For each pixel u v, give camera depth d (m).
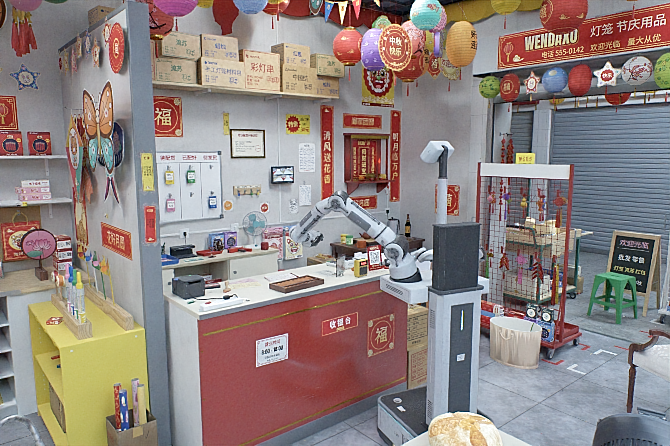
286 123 5.090
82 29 3.835
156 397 2.851
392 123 6.046
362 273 3.279
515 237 5.544
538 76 4.736
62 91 3.771
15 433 3.132
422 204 6.010
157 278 2.780
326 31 5.286
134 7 2.553
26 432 3.143
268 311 2.807
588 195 8.624
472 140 5.392
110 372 2.692
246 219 4.918
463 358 2.644
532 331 4.201
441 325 2.567
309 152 5.311
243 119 4.781
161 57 3.967
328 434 3.116
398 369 3.565
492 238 5.362
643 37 3.796
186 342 2.691
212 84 4.207
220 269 4.526
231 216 4.811
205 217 4.627
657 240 5.311
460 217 5.603
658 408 3.424
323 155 5.434
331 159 5.510
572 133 8.735
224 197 4.743
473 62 4.948
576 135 8.697
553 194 9.096
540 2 4.595
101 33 2.911
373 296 3.325
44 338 3.306
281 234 5.116
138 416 2.710
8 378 3.575
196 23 4.393
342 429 3.171
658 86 3.985
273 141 5.018
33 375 3.353
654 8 3.723
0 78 3.542
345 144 5.596
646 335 4.774
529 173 4.354
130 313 2.975
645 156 7.895
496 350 4.176
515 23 4.894
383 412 2.946
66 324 2.816
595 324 5.077
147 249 2.728
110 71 2.848
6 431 3.154
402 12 5.901
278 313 2.851
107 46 2.848
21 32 3.025
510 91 4.606
